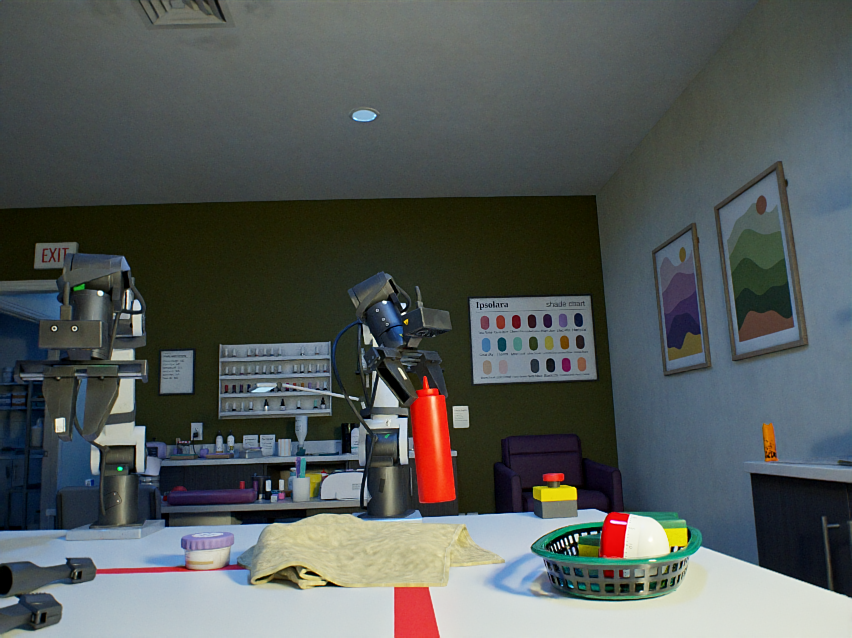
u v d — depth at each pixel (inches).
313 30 109.07
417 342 41.10
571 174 176.97
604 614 22.42
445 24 108.93
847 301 86.31
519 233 190.27
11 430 304.33
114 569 33.08
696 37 114.42
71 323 28.04
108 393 30.40
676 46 117.17
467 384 181.84
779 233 101.04
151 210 185.81
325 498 104.85
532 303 186.62
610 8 105.80
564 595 25.28
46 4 98.16
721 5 105.36
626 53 119.17
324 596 26.60
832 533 57.99
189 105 131.95
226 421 176.68
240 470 155.68
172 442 174.94
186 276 183.01
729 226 116.39
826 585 58.80
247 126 142.32
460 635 20.83
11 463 280.77
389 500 46.16
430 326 39.06
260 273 184.26
